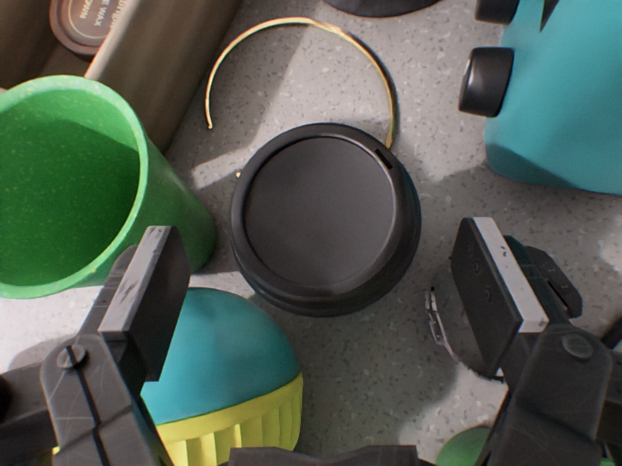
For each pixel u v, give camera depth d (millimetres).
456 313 211
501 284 90
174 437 126
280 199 128
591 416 67
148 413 90
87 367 77
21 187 176
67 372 77
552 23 122
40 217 184
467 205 222
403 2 243
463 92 171
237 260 133
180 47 237
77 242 200
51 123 170
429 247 221
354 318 219
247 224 129
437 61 243
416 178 230
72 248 195
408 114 239
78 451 61
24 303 254
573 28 111
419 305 215
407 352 211
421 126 236
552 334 79
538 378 72
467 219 108
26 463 83
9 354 248
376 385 210
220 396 134
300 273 122
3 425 75
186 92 256
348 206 123
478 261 101
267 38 266
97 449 61
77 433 68
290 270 123
